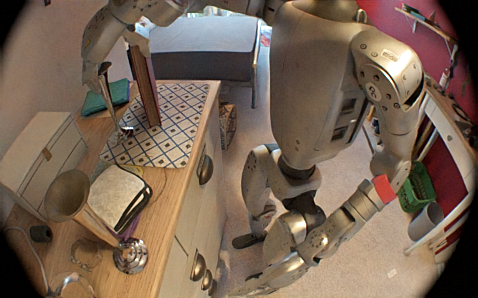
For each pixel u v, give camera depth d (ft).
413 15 3.433
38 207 0.936
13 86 1.062
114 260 0.897
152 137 1.575
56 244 0.909
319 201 4.235
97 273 0.840
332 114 0.987
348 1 0.793
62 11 1.404
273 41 1.161
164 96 1.973
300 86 0.997
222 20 8.145
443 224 2.142
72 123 1.288
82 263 0.792
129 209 1.070
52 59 1.478
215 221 2.758
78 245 0.921
